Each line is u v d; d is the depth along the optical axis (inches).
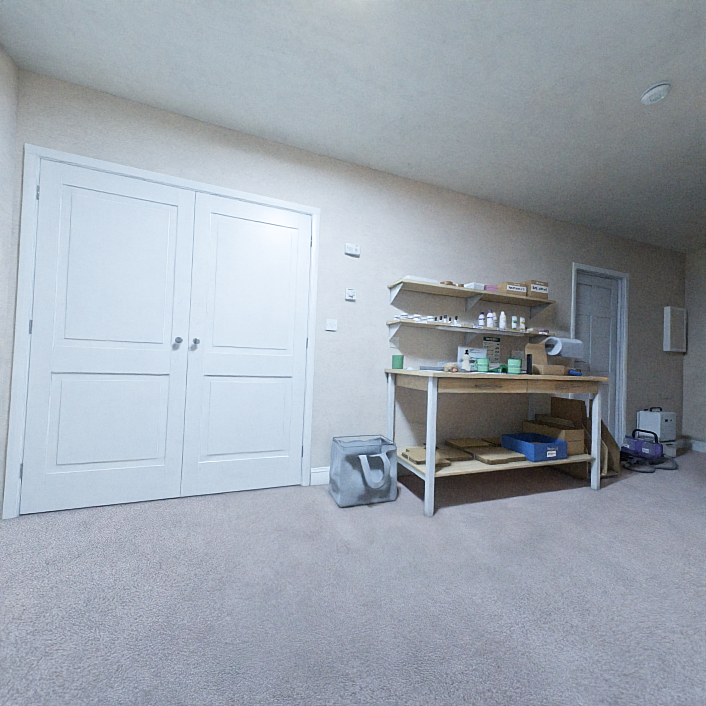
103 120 71.10
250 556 54.80
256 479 82.26
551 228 120.78
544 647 39.46
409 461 81.15
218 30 56.65
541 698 33.45
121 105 72.31
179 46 59.88
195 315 77.41
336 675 34.85
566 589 49.92
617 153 84.36
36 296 66.88
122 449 72.18
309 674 34.85
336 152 87.71
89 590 45.96
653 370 142.92
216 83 67.43
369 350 93.71
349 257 91.62
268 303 83.75
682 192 101.51
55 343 68.26
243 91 69.11
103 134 71.08
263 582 48.62
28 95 66.66
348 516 70.09
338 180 90.57
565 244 123.44
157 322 74.73
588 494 88.40
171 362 75.53
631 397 137.31
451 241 104.40
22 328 65.57
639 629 42.97
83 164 69.42
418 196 99.99
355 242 92.31
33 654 36.26
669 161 86.99
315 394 87.82
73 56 63.04
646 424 131.44
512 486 91.80
